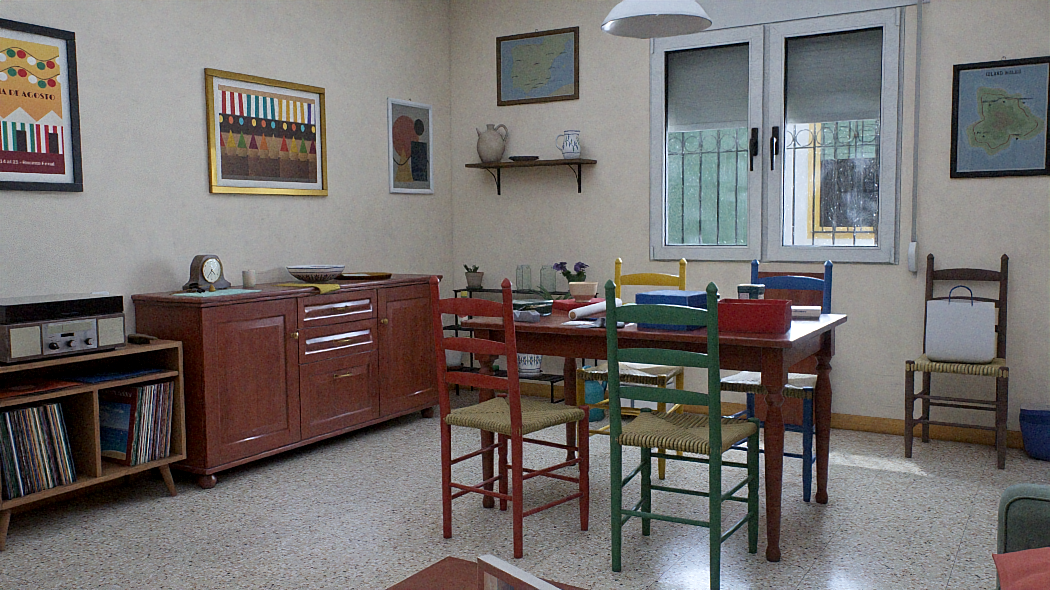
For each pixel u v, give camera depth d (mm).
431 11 5852
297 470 4184
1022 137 4361
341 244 5186
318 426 4425
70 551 3191
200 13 4305
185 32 4235
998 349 4393
